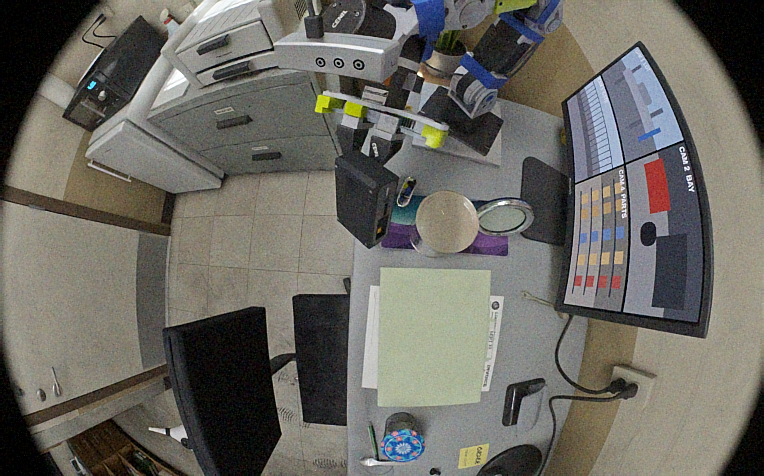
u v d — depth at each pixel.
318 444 1.182
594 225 0.308
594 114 0.291
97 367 0.537
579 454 0.377
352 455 0.466
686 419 0.115
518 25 0.194
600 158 0.291
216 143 0.833
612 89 0.225
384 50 0.103
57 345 0.278
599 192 0.298
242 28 0.312
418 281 0.475
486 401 0.473
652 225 0.188
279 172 1.236
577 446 0.398
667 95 0.106
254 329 0.530
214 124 0.687
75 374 0.359
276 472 1.168
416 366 0.469
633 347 0.324
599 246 0.292
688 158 0.107
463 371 0.469
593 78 0.269
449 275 0.476
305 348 0.726
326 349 0.727
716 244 0.121
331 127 0.816
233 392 0.389
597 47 0.284
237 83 0.503
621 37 0.180
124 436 1.039
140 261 0.963
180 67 0.360
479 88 0.322
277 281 1.215
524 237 0.480
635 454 0.203
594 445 0.340
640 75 0.145
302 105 0.665
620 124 0.229
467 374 0.469
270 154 0.997
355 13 0.119
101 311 0.639
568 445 0.434
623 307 0.226
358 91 1.127
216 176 1.141
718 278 0.117
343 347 0.728
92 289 0.582
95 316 0.590
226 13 0.298
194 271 1.212
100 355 0.581
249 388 0.461
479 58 0.286
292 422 1.187
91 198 0.525
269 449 0.486
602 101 0.261
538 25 0.177
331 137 0.894
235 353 0.426
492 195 0.489
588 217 0.324
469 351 0.471
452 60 0.613
